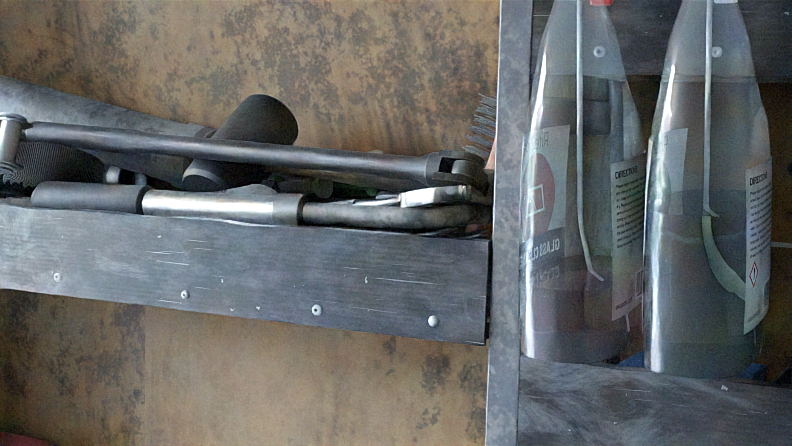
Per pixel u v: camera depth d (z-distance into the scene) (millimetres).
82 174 1082
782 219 954
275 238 896
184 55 1187
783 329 964
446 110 1068
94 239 979
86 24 1234
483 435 1096
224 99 1178
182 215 973
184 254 937
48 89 1173
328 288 877
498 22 1022
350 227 1147
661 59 751
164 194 982
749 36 724
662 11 748
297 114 1143
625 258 702
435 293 838
